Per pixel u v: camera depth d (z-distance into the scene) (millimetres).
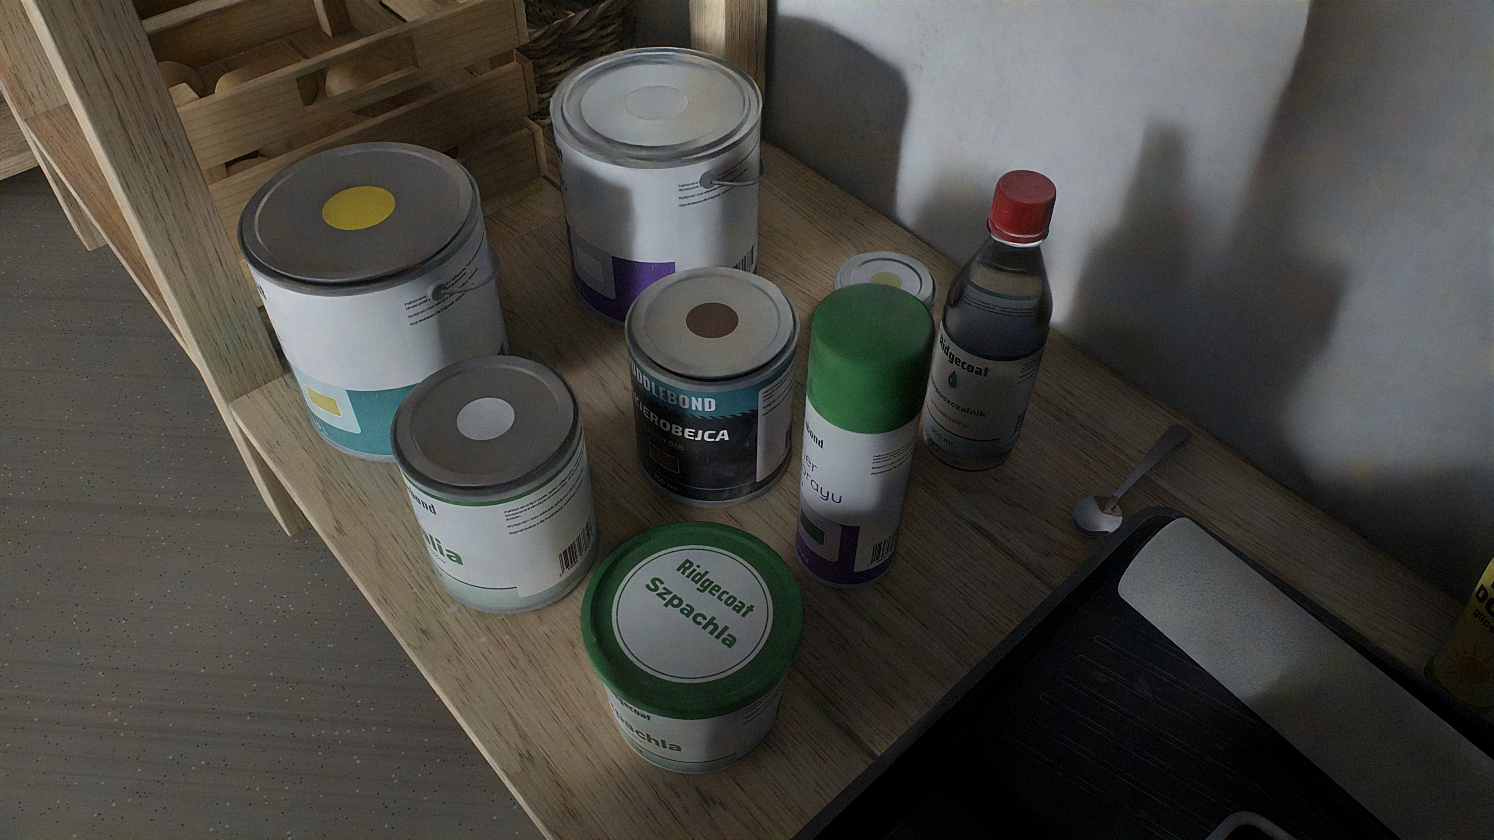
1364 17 579
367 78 985
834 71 928
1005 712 605
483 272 719
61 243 1174
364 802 767
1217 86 665
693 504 737
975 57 802
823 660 662
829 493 634
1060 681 612
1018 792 580
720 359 663
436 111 845
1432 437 667
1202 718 592
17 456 973
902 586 698
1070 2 716
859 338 562
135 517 930
